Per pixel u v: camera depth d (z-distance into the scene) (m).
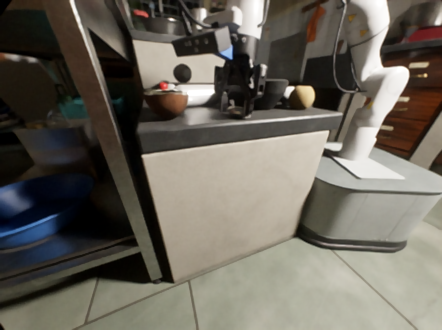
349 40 0.524
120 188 0.356
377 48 0.529
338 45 2.042
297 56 2.660
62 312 0.487
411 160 1.236
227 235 0.537
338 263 0.620
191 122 0.353
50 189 0.585
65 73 1.269
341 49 2.069
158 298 0.513
